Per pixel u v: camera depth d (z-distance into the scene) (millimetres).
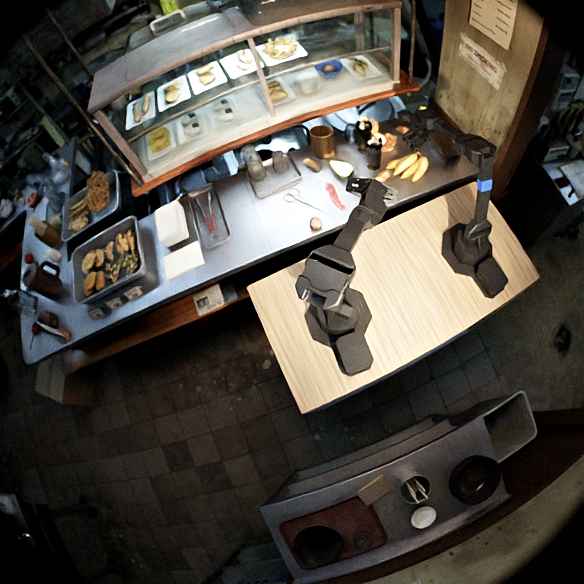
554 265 1944
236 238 1312
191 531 1760
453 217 1164
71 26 902
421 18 1991
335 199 1286
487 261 1032
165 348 2154
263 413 1993
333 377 1053
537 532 512
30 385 2338
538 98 746
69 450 2077
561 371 1691
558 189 1264
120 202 1529
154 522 1807
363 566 858
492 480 836
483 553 593
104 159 2079
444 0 2352
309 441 1890
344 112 1698
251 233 1308
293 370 1082
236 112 1258
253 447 1926
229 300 1573
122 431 2079
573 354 1703
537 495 719
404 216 1198
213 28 885
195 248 1315
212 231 1327
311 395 1045
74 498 1921
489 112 1006
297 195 1328
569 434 973
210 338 2215
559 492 628
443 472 979
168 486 1899
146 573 1635
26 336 1360
